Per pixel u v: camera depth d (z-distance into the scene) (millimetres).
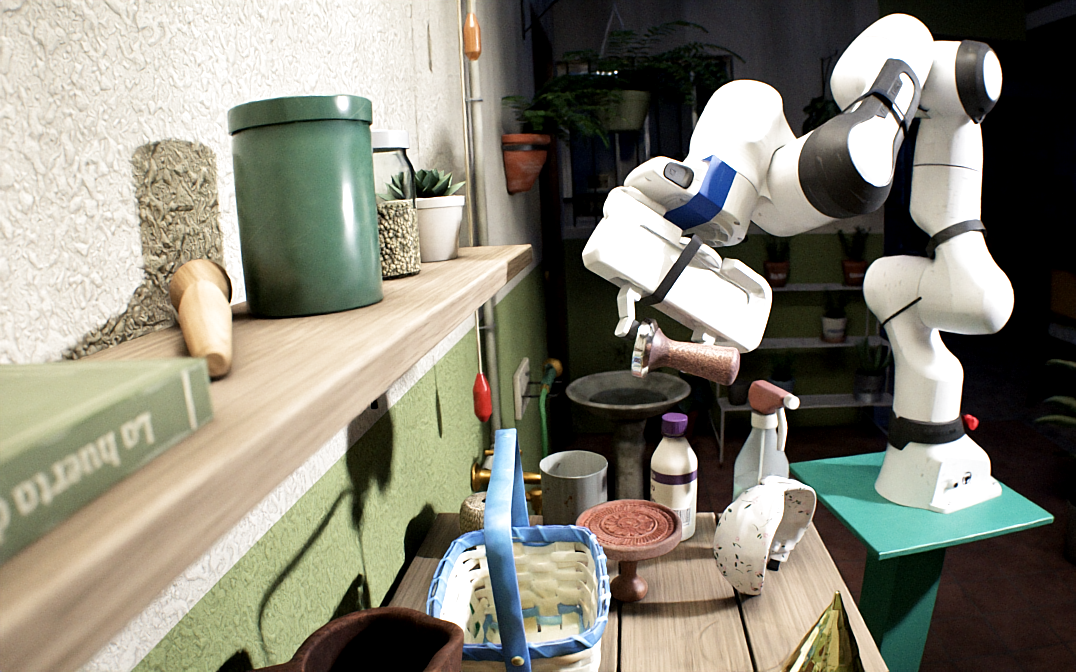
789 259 3359
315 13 607
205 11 426
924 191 907
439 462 1045
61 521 130
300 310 382
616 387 2446
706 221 641
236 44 471
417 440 936
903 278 950
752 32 3122
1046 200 6878
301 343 311
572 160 3402
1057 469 2667
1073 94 4735
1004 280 839
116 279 352
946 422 937
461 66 910
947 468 944
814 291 3378
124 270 359
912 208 937
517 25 1980
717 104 670
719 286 651
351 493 696
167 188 399
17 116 268
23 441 125
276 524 533
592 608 611
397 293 458
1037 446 2948
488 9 1510
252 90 501
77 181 316
